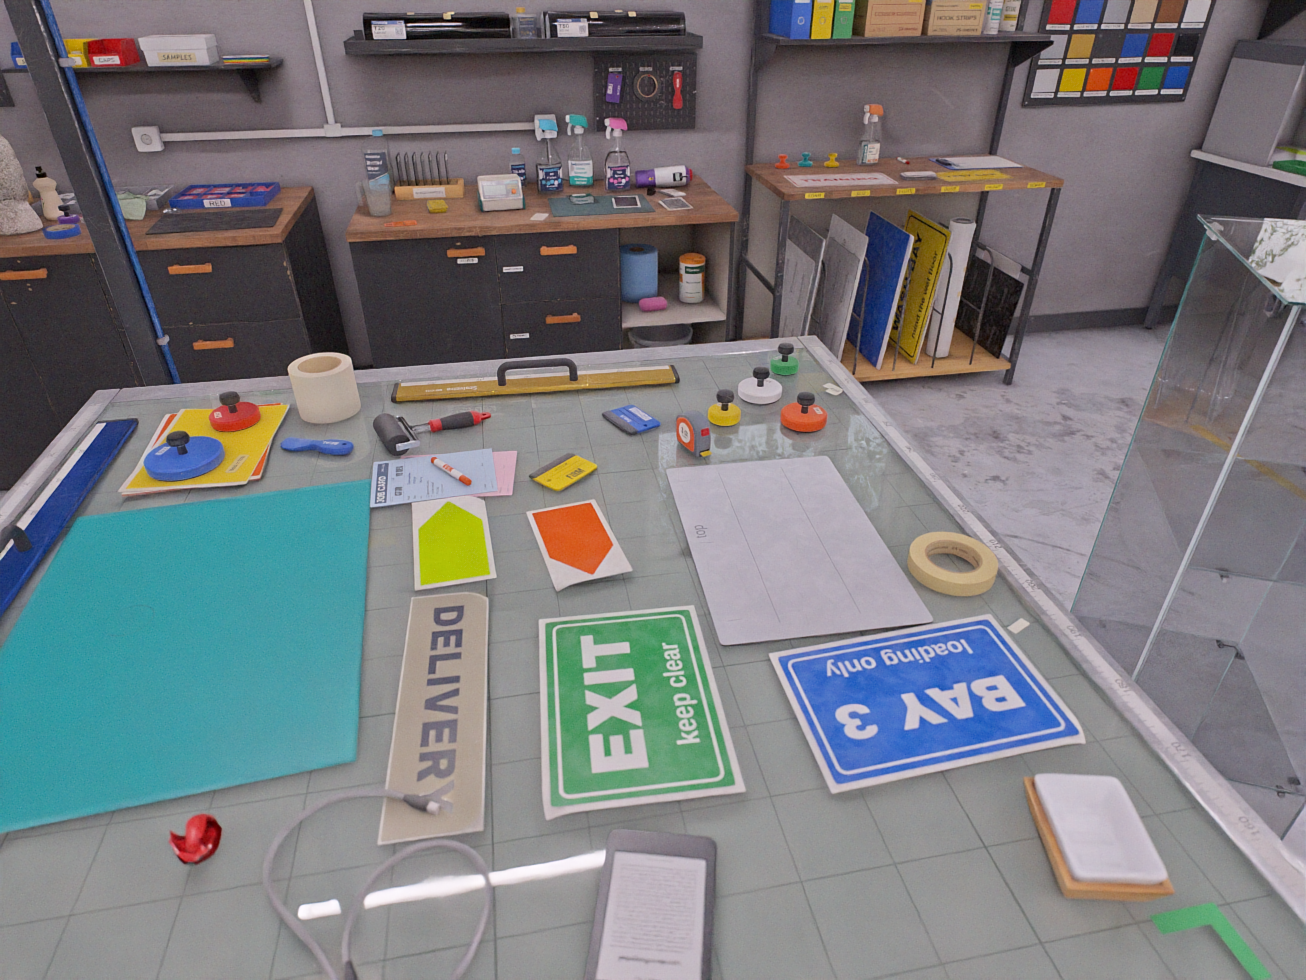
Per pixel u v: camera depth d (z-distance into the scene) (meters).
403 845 0.847
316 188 3.316
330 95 3.153
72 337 2.788
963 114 3.657
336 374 1.565
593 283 3.081
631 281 3.365
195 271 2.711
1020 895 0.801
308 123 3.189
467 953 0.737
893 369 3.666
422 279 2.952
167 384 1.838
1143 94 3.754
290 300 2.860
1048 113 3.729
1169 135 3.897
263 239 2.720
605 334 3.198
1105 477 3.122
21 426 2.913
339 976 0.737
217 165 3.206
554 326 3.141
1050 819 0.812
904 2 3.127
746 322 3.959
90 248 2.636
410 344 3.071
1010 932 0.771
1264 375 1.066
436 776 0.901
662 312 3.323
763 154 3.583
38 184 2.791
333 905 0.793
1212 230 1.269
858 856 0.836
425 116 3.254
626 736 0.941
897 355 3.821
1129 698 1.002
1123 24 3.569
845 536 1.280
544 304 3.088
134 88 3.022
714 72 3.370
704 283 3.577
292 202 3.074
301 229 3.033
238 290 2.809
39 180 2.796
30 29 1.459
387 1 3.029
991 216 3.944
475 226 2.871
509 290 3.034
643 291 3.390
